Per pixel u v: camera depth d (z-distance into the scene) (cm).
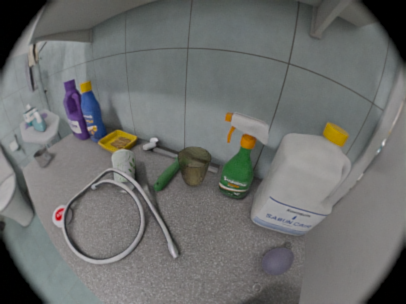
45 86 84.6
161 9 25.3
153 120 49.3
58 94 75.6
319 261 30.5
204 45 29.0
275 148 37.4
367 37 10.8
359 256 16.2
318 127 28.9
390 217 12.1
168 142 52.5
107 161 44.4
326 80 22.3
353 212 26.4
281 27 20.2
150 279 19.9
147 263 22.5
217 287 20.1
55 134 55.5
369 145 22.3
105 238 24.5
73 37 28.9
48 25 13.3
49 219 22.6
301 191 20.9
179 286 19.7
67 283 46.7
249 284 20.4
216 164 47.5
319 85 23.7
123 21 29.7
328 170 17.5
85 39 34.2
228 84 32.9
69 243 19.5
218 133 42.1
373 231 15.8
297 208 23.2
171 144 52.5
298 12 16.3
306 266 35.4
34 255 47.1
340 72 19.5
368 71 15.2
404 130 11.9
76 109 47.0
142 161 46.5
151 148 50.0
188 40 29.3
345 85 20.4
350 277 14.8
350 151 27.2
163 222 30.7
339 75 20.0
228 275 22.1
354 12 7.3
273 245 27.3
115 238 25.2
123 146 51.5
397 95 11.7
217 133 42.3
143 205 33.6
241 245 27.6
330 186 17.9
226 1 20.4
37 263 43.6
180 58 33.0
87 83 38.2
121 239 25.4
